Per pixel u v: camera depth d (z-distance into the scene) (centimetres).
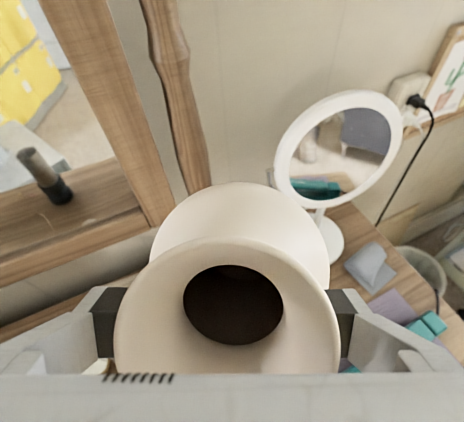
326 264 14.7
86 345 8.7
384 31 45.6
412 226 134.3
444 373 6.0
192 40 33.8
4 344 7.2
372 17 42.7
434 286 115.6
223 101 41.7
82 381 5.5
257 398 5.2
